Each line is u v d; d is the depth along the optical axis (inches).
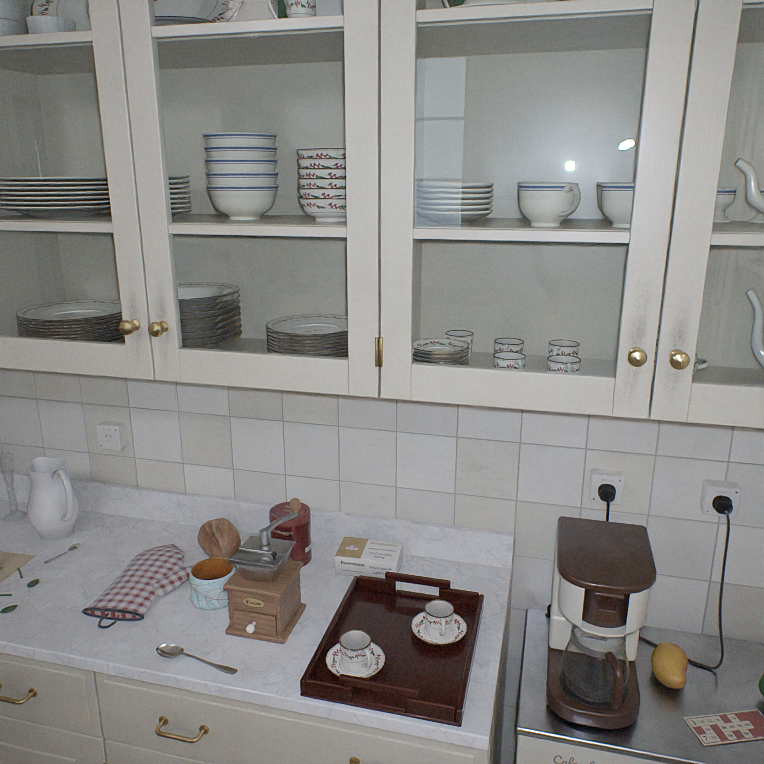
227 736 53.14
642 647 61.37
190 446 73.46
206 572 63.02
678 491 61.42
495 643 55.90
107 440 74.28
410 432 66.57
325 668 52.65
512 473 64.97
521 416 63.29
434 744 48.47
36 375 76.09
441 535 67.32
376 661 52.86
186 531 73.64
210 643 55.99
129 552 69.56
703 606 63.78
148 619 59.04
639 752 50.35
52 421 77.29
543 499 64.89
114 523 75.37
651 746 50.73
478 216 49.34
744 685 56.77
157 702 54.06
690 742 51.08
